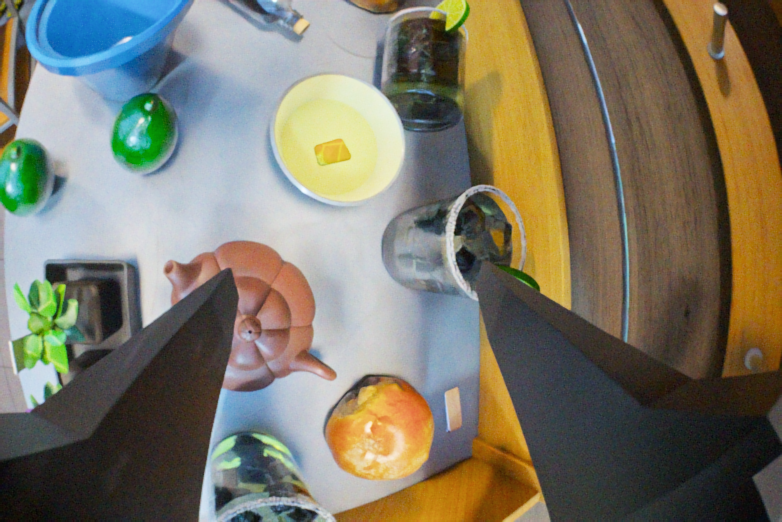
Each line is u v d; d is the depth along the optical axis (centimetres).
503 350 7.3
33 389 12.2
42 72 13.0
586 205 26.7
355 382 26.9
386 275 29.1
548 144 26.0
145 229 19.1
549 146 26.0
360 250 28.0
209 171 21.8
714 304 15.7
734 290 12.5
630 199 22.6
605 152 24.4
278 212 24.5
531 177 28.0
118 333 17.1
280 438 23.0
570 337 5.1
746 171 11.3
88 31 12.8
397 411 23.1
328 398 25.5
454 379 32.6
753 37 8.7
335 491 24.8
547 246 26.9
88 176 16.6
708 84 12.6
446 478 29.7
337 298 26.6
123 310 17.5
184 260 20.6
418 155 31.8
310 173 23.7
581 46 24.5
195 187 21.2
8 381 48.5
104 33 14.6
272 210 24.3
